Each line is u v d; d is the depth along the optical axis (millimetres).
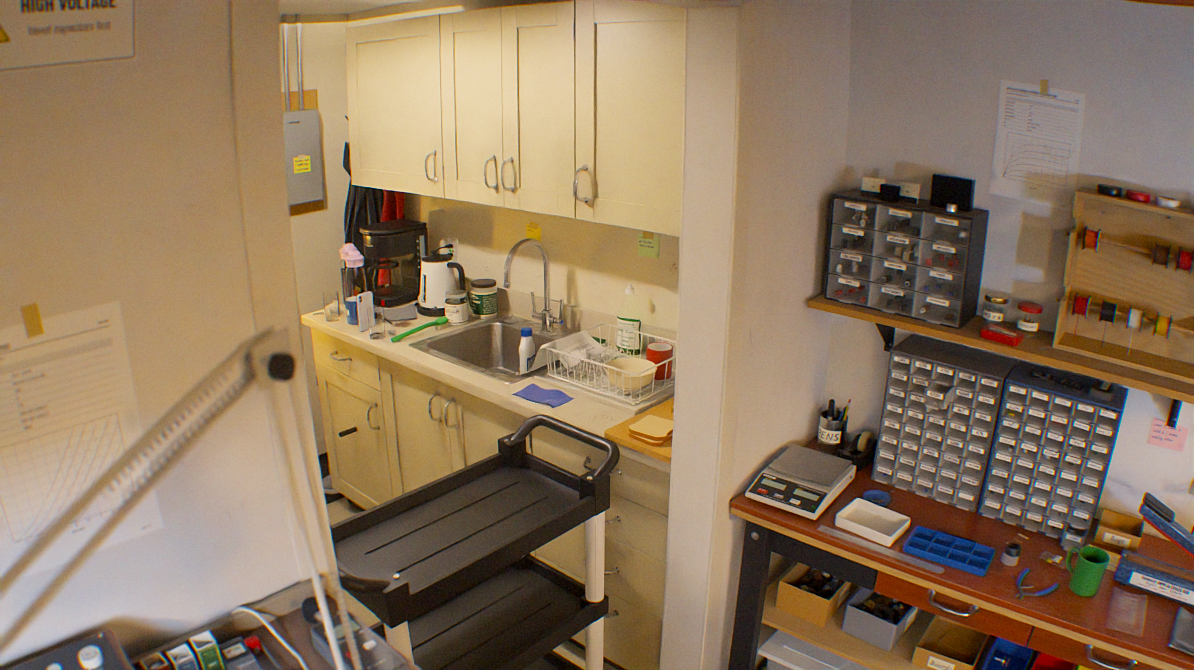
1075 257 1605
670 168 2114
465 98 2582
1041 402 1664
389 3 3090
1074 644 1425
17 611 710
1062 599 1439
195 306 830
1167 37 1353
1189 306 1461
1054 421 1650
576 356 2360
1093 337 1646
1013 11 1581
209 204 815
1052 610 1410
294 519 983
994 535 1695
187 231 802
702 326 1748
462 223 3246
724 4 1448
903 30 1783
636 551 2201
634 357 2638
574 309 2911
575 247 2857
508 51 2386
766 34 1581
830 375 2188
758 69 1585
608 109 2199
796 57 1694
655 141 2123
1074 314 1667
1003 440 1709
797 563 2089
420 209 3415
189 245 808
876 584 1747
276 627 953
